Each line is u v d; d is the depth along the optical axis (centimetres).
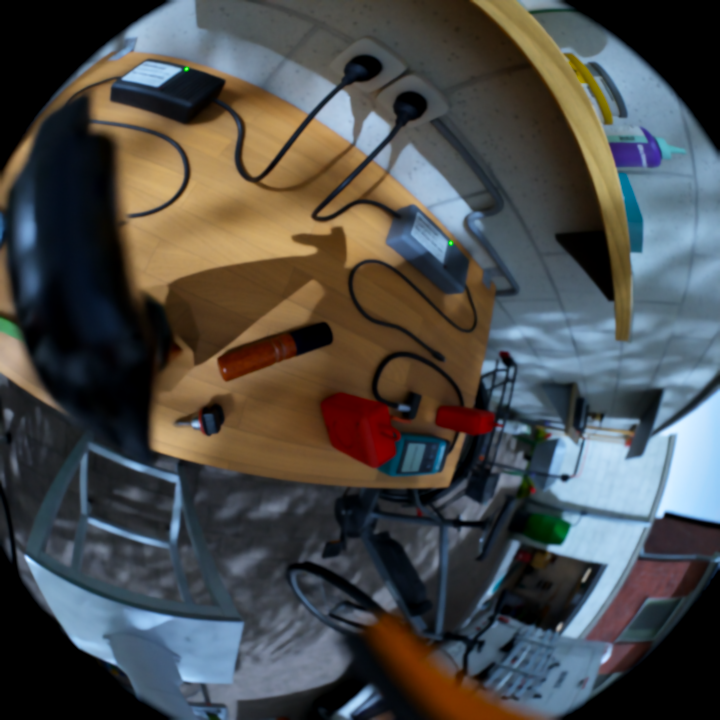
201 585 91.0
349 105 29.7
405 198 46.1
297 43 17.1
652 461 239.4
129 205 19.4
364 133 35.5
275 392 34.0
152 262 22.9
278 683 107.5
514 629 191.9
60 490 27.1
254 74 22.8
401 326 46.9
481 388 99.4
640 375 76.5
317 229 35.8
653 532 271.9
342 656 156.5
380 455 32.3
